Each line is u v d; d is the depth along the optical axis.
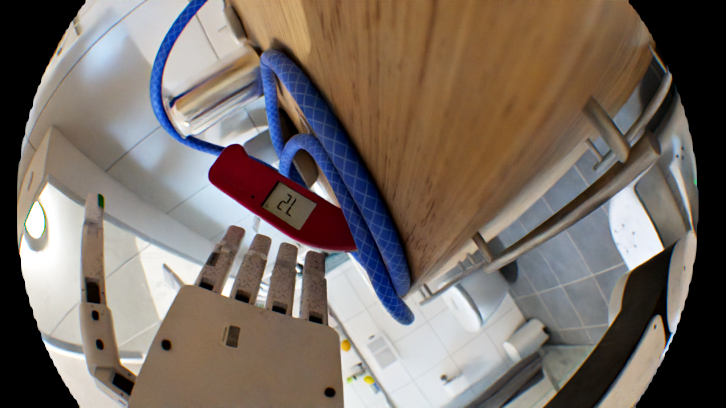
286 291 0.170
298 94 0.167
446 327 1.993
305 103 0.165
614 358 0.209
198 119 0.293
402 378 1.887
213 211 0.833
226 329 0.116
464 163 0.076
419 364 1.915
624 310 0.274
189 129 0.297
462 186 0.084
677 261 0.180
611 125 0.094
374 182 0.175
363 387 2.055
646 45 0.127
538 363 1.427
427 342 1.966
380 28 0.073
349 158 0.164
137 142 0.487
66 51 0.212
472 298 1.548
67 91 0.281
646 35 0.101
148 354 0.086
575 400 0.212
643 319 0.206
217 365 0.099
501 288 1.657
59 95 0.269
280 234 1.215
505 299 2.022
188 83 0.281
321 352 0.128
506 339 1.917
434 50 0.060
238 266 1.100
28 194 0.246
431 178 0.101
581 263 1.140
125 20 0.281
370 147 0.145
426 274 0.200
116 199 0.485
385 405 1.991
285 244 0.222
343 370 2.112
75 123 0.343
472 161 0.072
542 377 1.340
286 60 0.179
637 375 0.162
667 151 0.365
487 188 0.073
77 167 0.368
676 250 0.193
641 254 0.426
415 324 2.018
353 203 0.215
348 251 0.248
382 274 0.216
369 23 0.076
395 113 0.098
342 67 0.117
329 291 2.137
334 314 2.067
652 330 0.179
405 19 0.061
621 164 0.095
